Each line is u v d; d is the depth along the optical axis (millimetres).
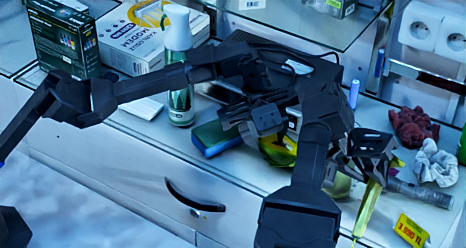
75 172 1692
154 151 1466
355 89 1510
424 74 1498
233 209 1426
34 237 1427
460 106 1520
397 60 1522
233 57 1221
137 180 1563
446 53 1420
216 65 1278
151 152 1474
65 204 1496
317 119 1031
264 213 884
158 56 1588
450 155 1387
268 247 839
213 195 1437
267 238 849
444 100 1533
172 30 1351
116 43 1613
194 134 1426
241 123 1307
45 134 1671
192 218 1526
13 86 1635
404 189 1329
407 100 1585
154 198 1565
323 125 1028
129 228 1448
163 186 1520
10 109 1700
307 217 880
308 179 946
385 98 1615
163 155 1457
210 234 1521
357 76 1624
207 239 1539
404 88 1572
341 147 1133
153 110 1517
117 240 1423
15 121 1242
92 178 1668
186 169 1439
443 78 1479
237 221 1441
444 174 1364
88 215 1473
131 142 1494
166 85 1230
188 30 1357
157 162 1482
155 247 1411
